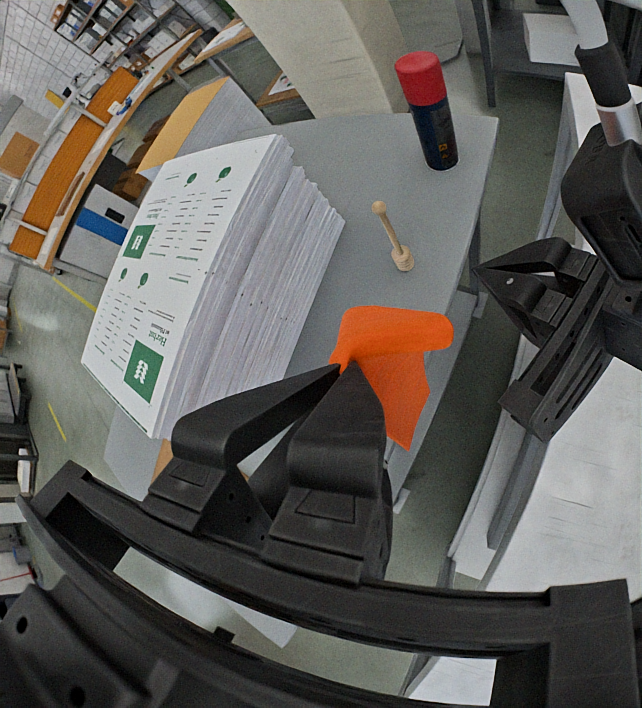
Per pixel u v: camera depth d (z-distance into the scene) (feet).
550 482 0.851
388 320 0.468
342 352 0.424
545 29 2.093
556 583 0.734
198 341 0.807
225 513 0.220
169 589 4.751
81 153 5.964
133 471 1.590
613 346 0.371
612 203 0.165
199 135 3.345
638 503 0.662
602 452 0.781
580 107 0.958
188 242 0.854
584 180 0.184
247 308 0.956
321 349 1.164
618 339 0.345
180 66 10.599
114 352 0.946
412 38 4.816
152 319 0.859
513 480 2.289
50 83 13.173
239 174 0.817
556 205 2.050
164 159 3.318
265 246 0.917
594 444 0.802
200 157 0.969
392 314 0.525
